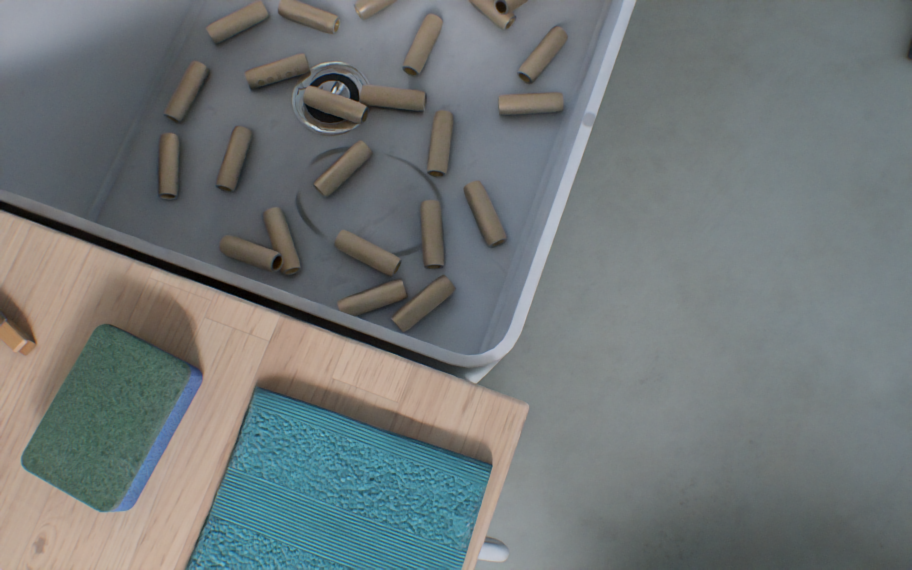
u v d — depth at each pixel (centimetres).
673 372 139.3
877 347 139.6
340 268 86.2
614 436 136.9
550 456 136.3
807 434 136.2
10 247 52.8
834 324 140.8
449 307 84.8
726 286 142.9
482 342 83.8
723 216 146.2
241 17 91.7
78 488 45.7
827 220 145.6
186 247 87.2
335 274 86.0
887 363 138.9
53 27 73.7
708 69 153.7
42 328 51.4
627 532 132.9
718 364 139.5
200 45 93.3
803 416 136.9
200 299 51.6
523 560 132.2
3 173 73.6
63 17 74.6
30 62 72.4
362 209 87.8
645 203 147.2
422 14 93.7
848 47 154.3
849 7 156.5
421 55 90.0
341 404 49.7
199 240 87.3
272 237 85.1
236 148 87.6
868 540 131.6
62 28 74.9
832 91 152.0
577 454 136.2
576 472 135.5
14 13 68.7
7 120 72.0
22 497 48.7
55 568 47.6
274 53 92.8
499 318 83.8
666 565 131.4
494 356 52.3
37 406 50.1
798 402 137.6
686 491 134.3
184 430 49.5
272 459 47.9
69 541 48.0
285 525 47.0
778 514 133.0
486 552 85.3
